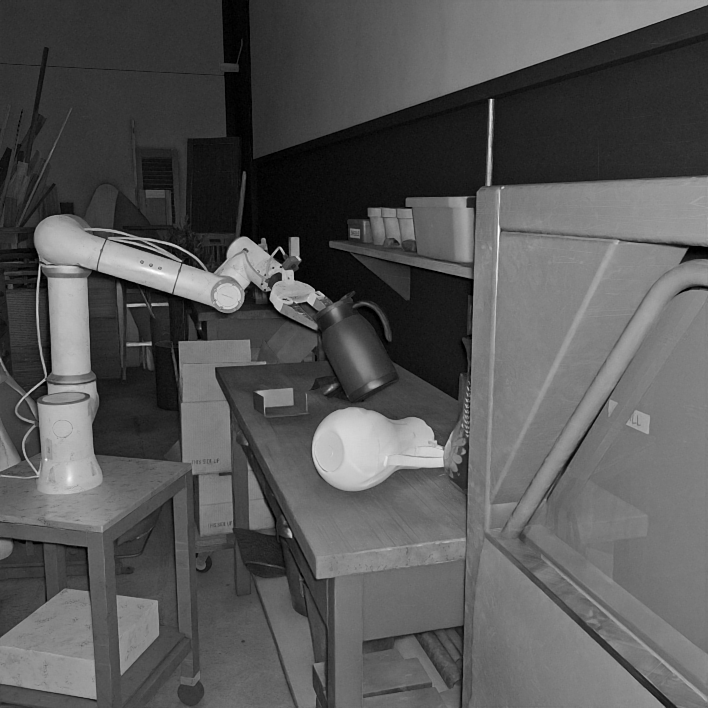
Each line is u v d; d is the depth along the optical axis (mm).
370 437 1440
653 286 757
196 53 6322
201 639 2457
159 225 6159
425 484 1545
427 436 1588
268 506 2900
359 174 3143
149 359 6331
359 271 3216
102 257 1772
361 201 3136
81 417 1825
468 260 1679
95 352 5991
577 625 853
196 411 2732
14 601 2696
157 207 6343
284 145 4427
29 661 1839
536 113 1777
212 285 1841
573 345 867
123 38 6154
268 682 2239
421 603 1357
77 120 6168
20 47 5969
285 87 4313
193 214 6421
